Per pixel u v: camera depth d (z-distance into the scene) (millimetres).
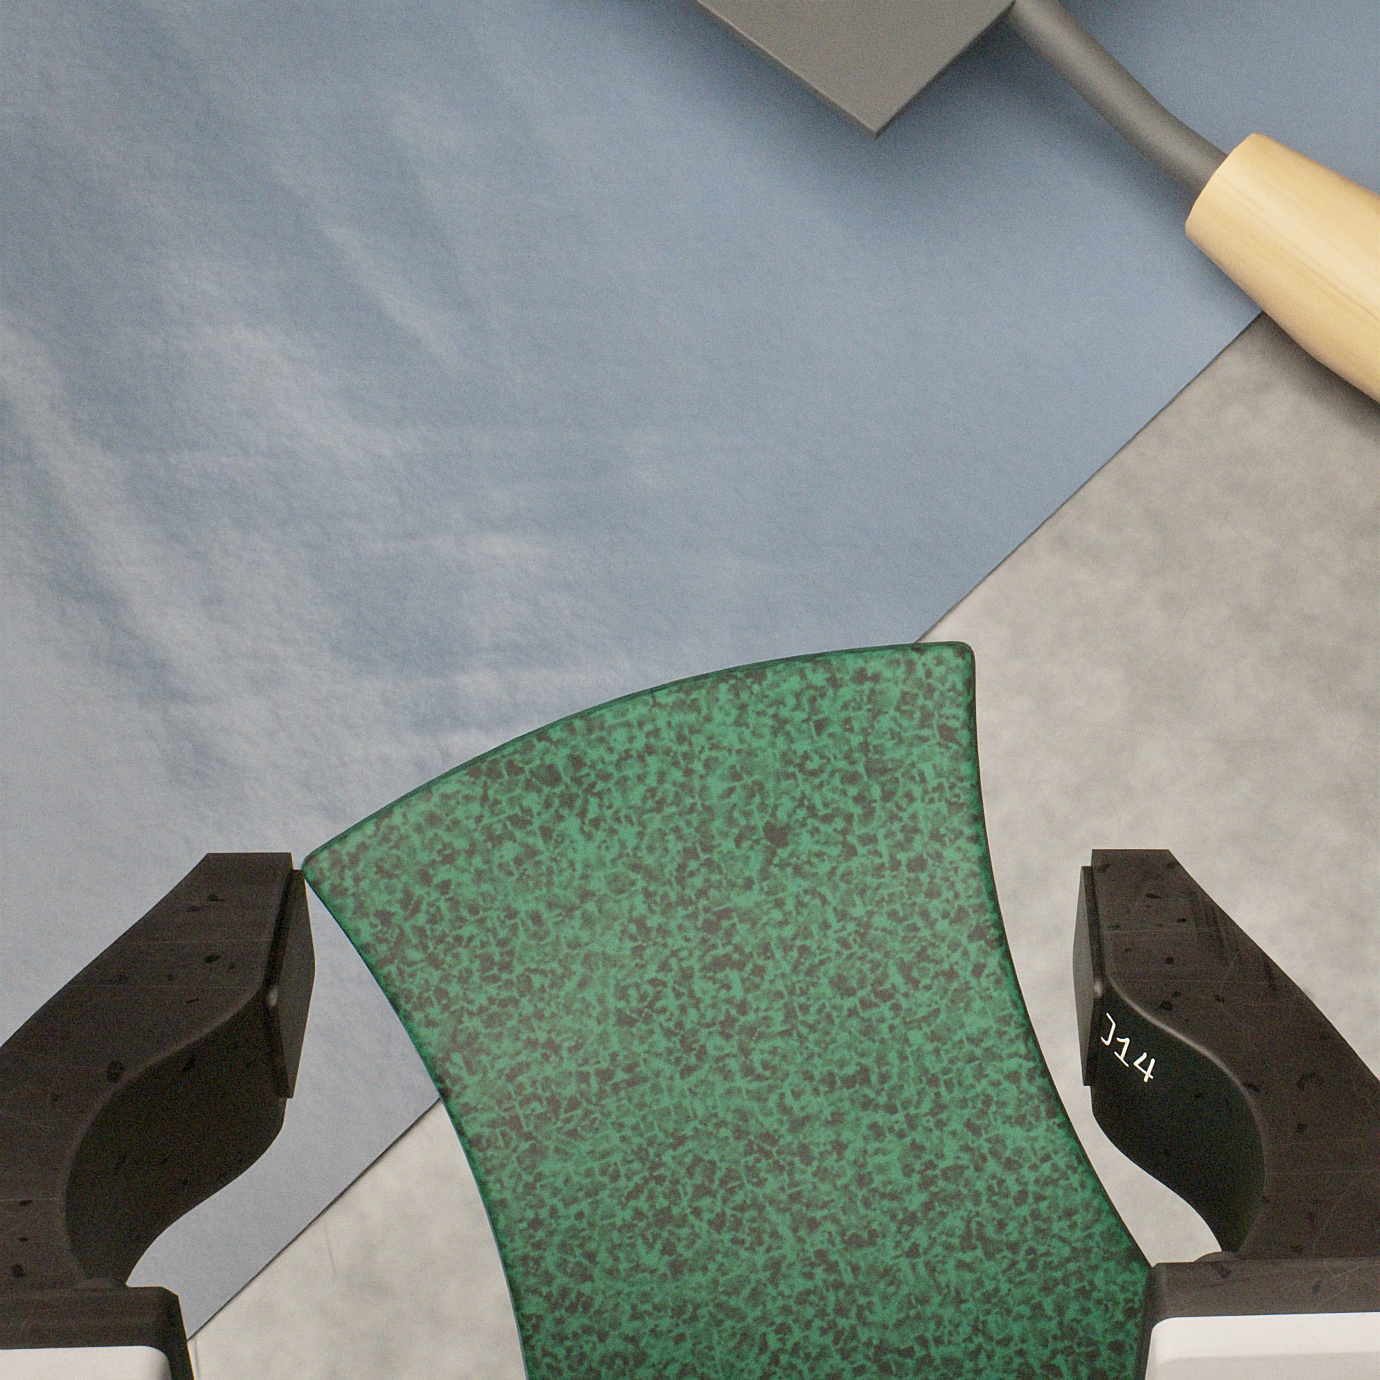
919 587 481
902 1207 299
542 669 464
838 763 301
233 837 444
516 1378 417
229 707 453
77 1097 272
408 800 295
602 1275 294
